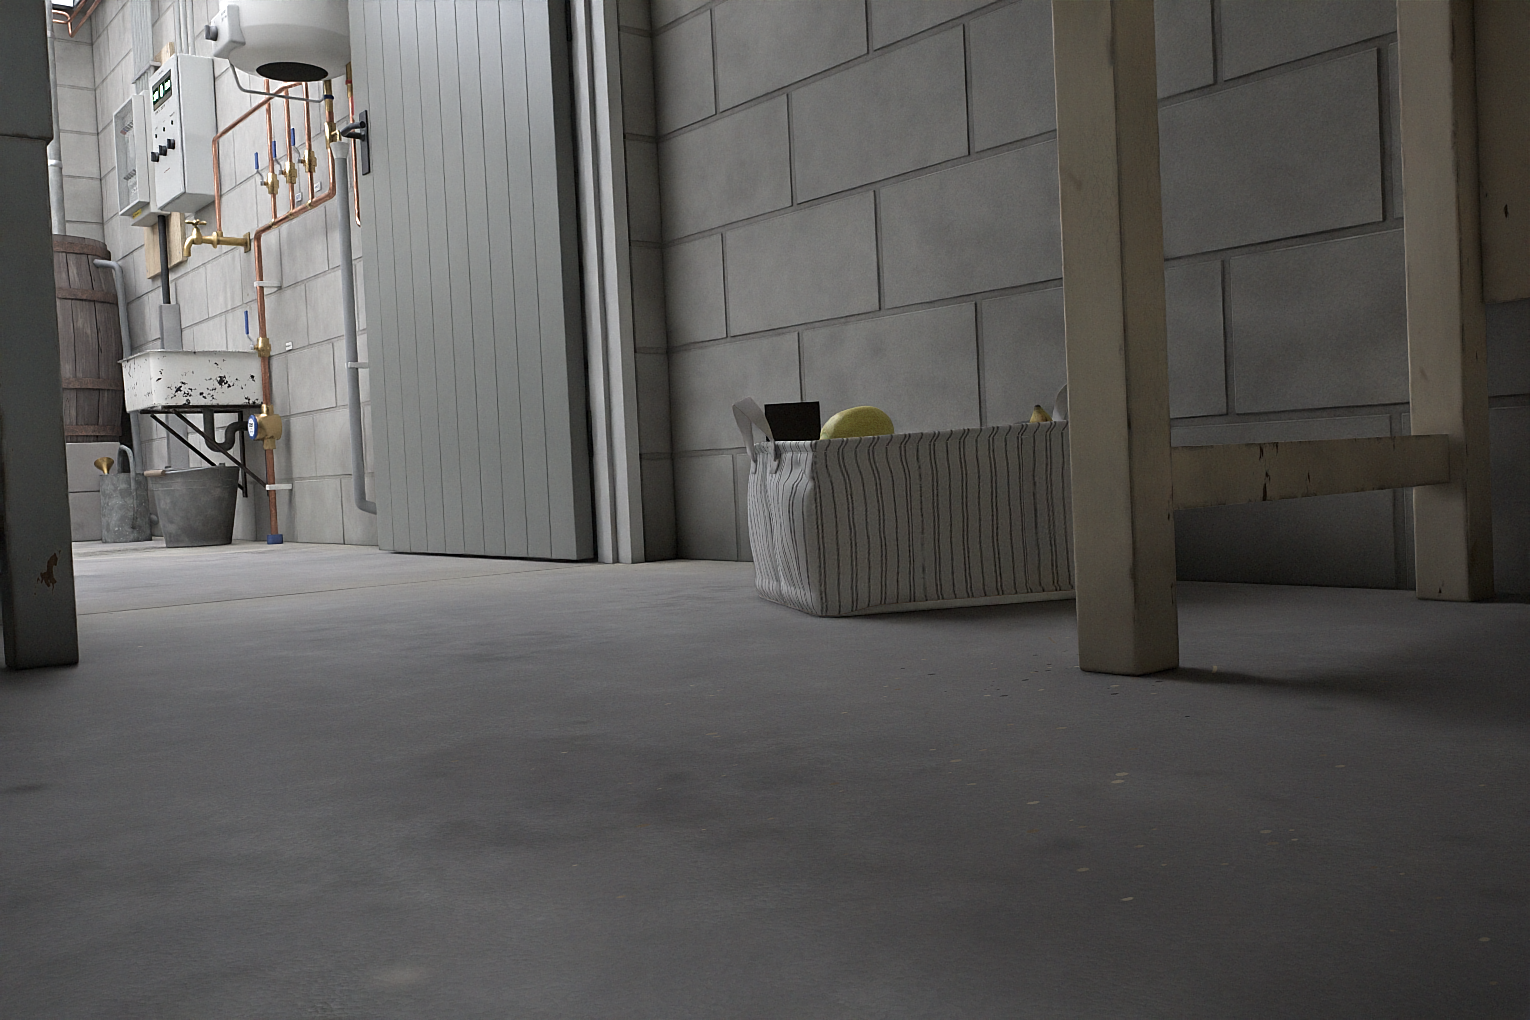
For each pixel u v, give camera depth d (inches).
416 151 118.51
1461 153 51.95
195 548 163.22
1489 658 39.15
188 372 163.43
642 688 41.08
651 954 18.38
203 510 167.88
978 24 74.37
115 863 24.25
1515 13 51.33
